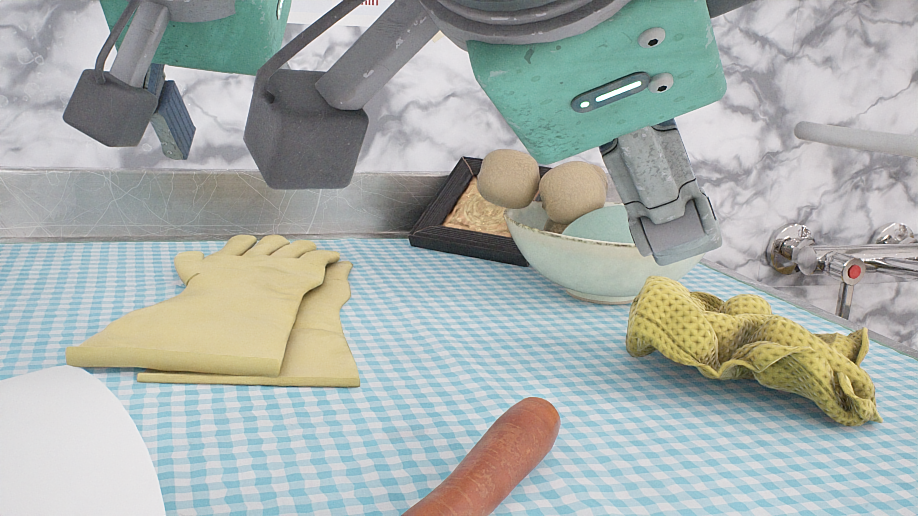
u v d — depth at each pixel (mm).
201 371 492
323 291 661
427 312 639
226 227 837
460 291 699
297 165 226
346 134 227
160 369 494
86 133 351
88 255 737
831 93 1044
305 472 401
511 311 656
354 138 229
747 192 1042
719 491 408
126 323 536
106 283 664
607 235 649
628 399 506
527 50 194
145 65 364
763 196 1050
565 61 197
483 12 195
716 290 748
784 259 1068
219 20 384
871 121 1072
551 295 703
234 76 830
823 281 1111
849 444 466
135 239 802
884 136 937
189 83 819
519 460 382
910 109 1085
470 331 606
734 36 984
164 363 491
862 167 1085
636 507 389
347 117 225
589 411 486
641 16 189
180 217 821
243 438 430
